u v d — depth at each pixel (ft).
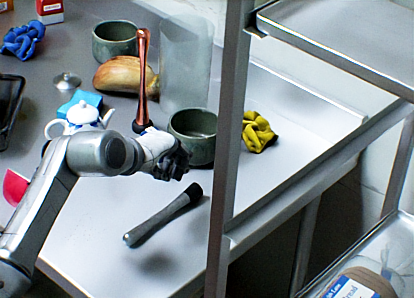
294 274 6.379
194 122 5.664
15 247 3.892
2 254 3.854
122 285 4.564
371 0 3.288
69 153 4.162
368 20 3.144
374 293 4.377
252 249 7.147
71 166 4.179
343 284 4.417
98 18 7.079
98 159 4.066
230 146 3.382
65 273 4.611
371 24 3.119
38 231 4.020
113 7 6.881
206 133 5.694
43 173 4.173
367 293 4.374
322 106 5.710
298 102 5.855
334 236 6.343
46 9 6.817
